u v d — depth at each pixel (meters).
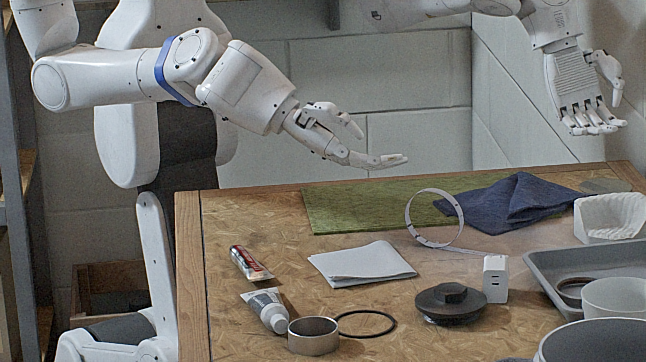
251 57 2.104
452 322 1.870
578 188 2.310
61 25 2.354
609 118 2.293
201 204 2.311
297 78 3.837
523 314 1.895
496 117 3.597
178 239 2.179
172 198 2.559
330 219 2.217
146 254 2.627
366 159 2.079
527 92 3.245
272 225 2.215
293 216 2.246
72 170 3.856
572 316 1.840
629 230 2.094
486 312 1.905
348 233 2.174
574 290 1.951
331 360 1.796
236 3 3.760
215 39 2.150
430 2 2.413
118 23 2.491
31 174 3.637
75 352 2.858
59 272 3.941
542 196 2.215
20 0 2.326
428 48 3.846
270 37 3.796
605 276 1.989
